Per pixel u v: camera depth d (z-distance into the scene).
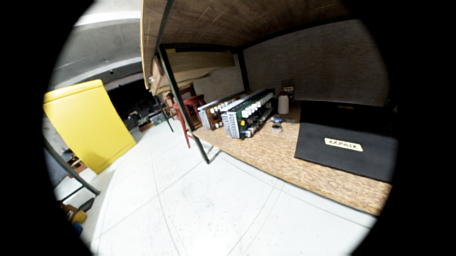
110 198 0.428
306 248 0.134
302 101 0.454
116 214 0.322
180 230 0.276
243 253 0.182
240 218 0.292
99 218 0.275
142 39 0.218
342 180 0.101
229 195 0.395
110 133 0.971
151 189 0.497
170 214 0.345
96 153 0.763
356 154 0.111
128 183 0.566
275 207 0.290
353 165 0.100
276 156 0.215
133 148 1.245
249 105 0.303
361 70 0.215
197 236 0.252
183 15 0.192
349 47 0.211
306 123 0.270
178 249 0.208
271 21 0.293
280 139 0.265
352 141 0.138
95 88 0.754
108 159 0.900
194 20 0.232
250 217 0.286
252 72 0.727
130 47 2.126
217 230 0.266
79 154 0.567
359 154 0.107
